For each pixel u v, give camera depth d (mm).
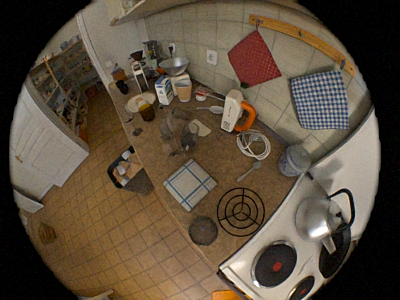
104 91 2764
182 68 593
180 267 893
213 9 303
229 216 373
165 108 680
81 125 1855
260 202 395
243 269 283
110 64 1041
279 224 347
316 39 130
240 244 329
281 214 364
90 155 1621
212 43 471
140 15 468
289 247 285
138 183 996
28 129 562
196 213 394
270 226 349
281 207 373
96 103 2460
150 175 474
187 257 947
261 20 220
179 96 666
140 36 952
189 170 462
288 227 335
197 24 430
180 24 498
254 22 245
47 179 1049
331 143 290
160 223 1129
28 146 626
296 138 435
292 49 232
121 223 1121
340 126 216
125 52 1052
